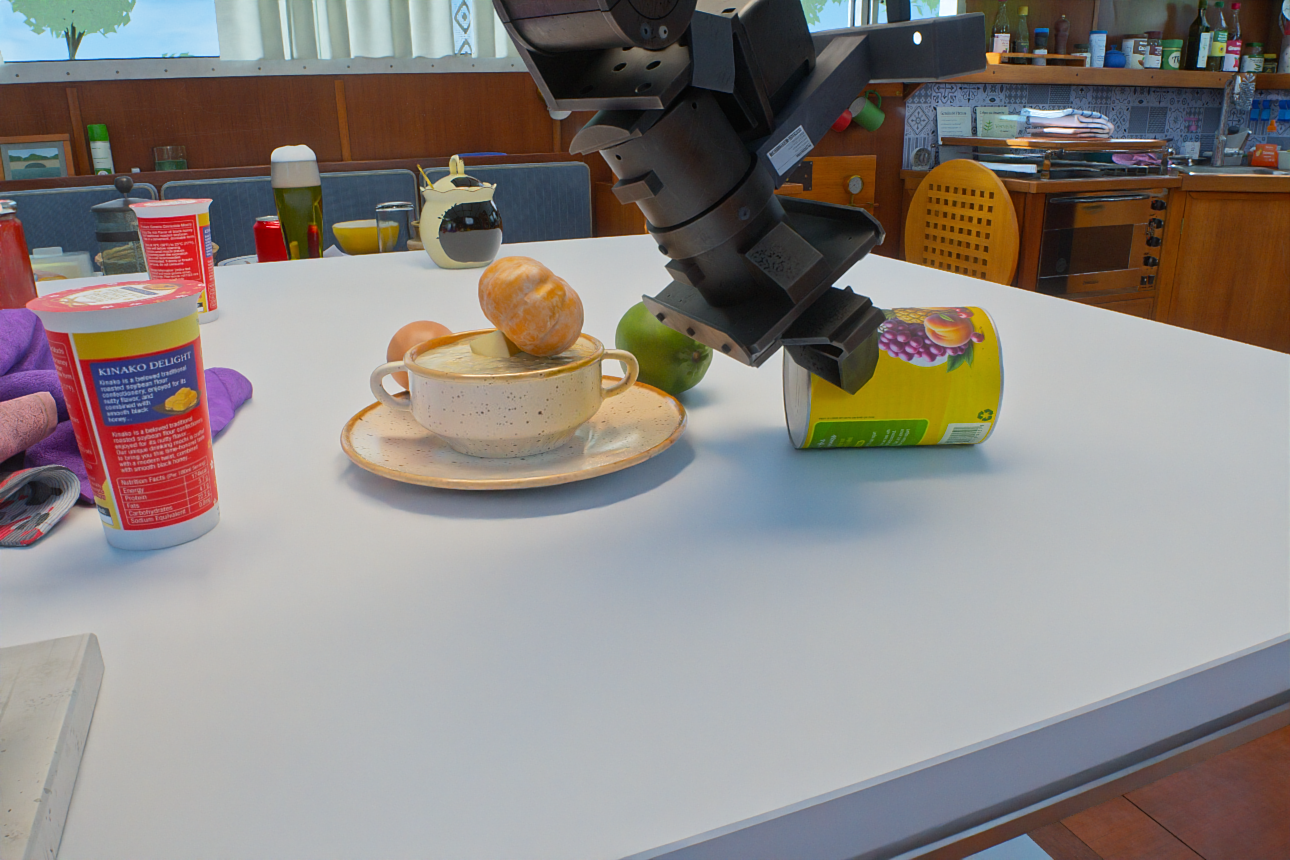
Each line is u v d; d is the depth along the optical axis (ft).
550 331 1.538
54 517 1.370
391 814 0.807
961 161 9.168
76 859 0.751
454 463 1.567
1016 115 9.852
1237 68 11.567
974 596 1.155
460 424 1.524
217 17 7.336
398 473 1.432
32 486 1.467
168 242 2.630
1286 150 11.421
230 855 0.759
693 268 1.440
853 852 0.859
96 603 1.164
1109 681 0.975
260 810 0.811
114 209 4.126
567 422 1.564
